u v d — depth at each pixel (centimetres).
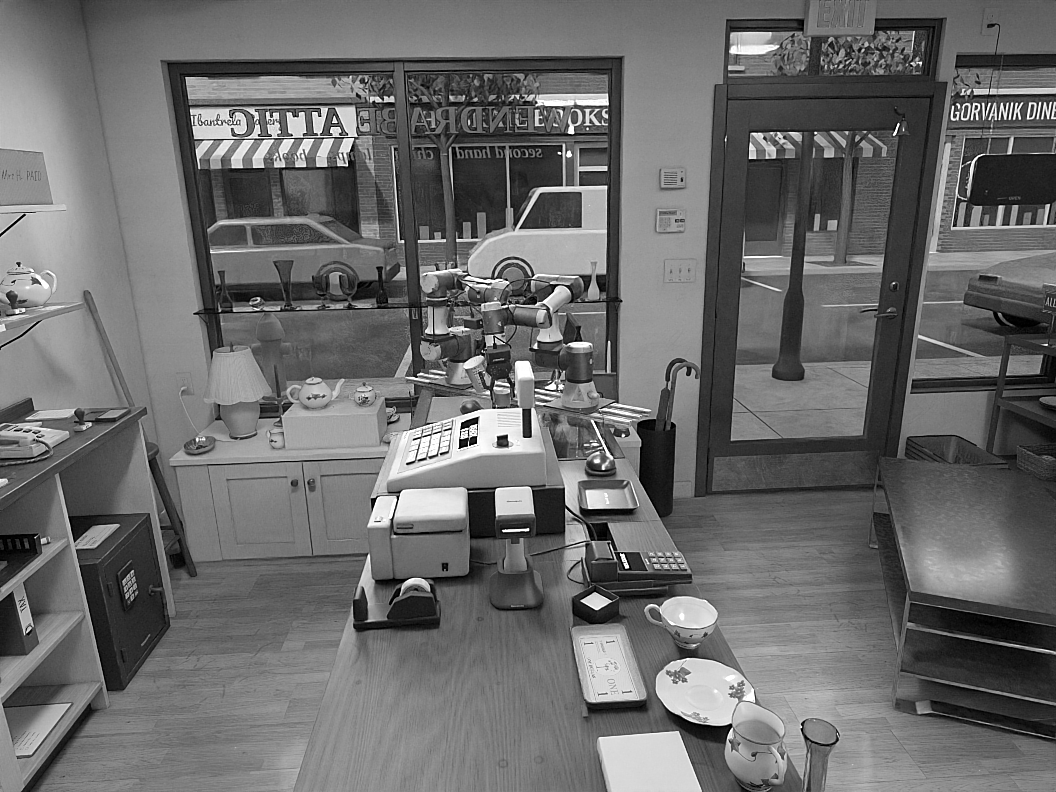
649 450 353.8
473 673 109.7
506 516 117.6
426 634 119.7
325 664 254.8
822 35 322.7
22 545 207.0
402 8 311.8
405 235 345.8
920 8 325.5
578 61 328.9
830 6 318.7
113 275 321.9
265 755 213.8
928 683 238.9
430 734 97.5
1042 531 249.3
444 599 129.9
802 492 389.5
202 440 322.7
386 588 134.0
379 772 91.3
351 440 314.5
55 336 277.1
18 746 204.4
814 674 244.4
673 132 333.7
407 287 354.7
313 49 314.1
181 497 311.5
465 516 134.0
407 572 135.5
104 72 311.2
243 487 312.9
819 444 383.7
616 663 110.5
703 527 352.0
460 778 90.1
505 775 90.4
